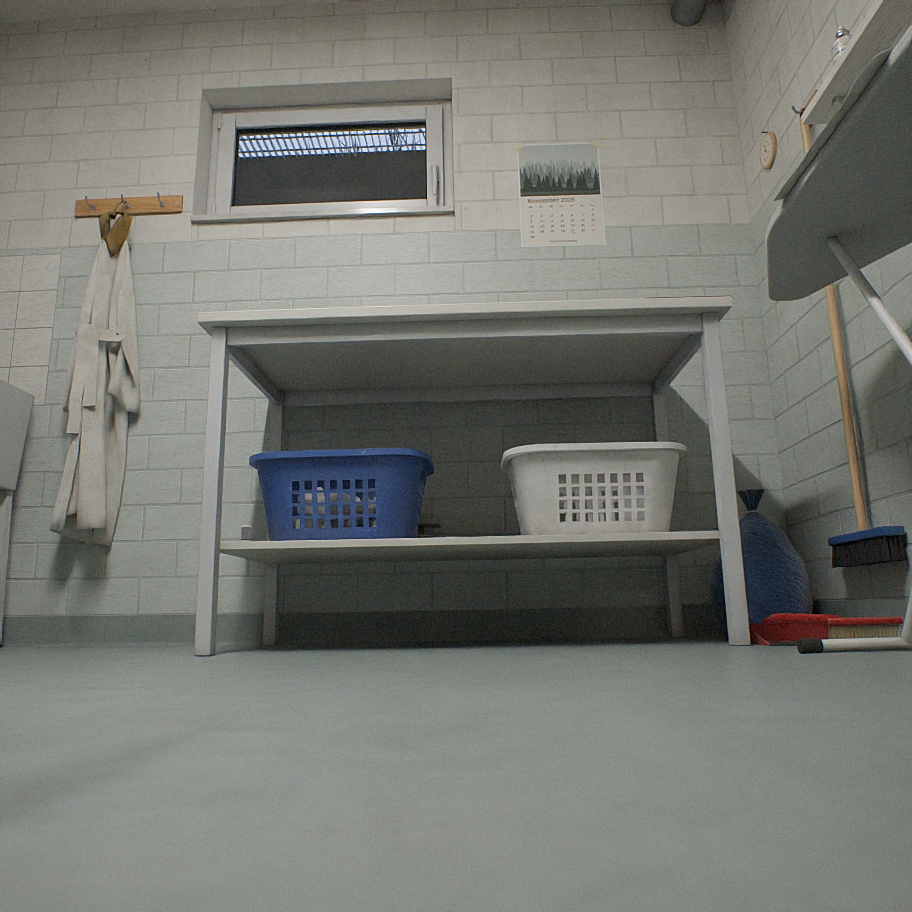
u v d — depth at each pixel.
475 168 2.758
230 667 1.379
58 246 2.743
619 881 0.253
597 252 2.669
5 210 2.784
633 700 0.759
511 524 2.466
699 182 2.719
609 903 0.234
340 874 0.266
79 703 0.823
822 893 0.236
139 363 2.630
